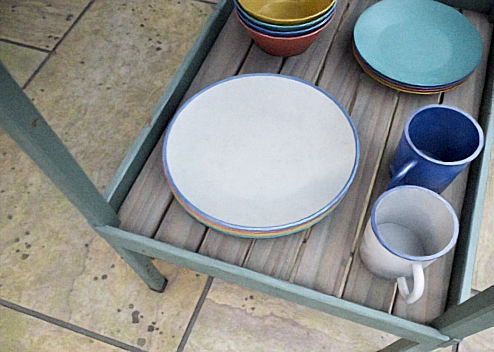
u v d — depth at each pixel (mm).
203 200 460
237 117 520
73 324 676
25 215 760
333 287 445
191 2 1004
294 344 659
